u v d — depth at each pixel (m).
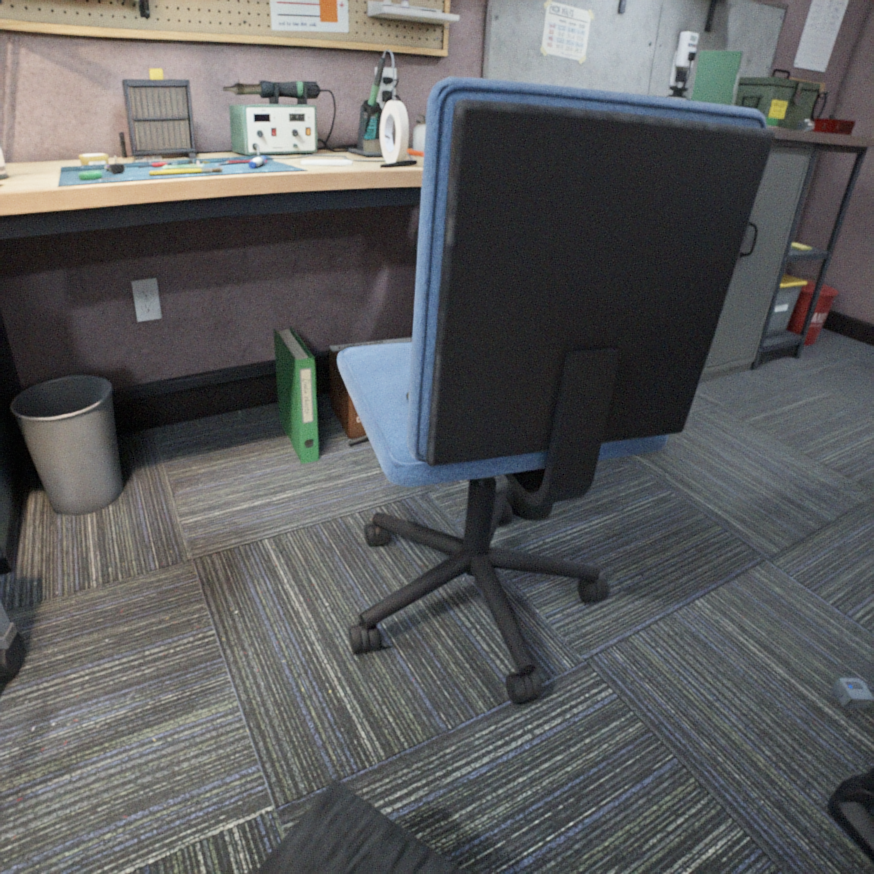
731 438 1.881
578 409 0.738
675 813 0.842
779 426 1.973
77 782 0.843
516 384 0.710
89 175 0.970
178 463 1.625
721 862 0.781
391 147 1.287
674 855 0.789
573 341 0.700
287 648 1.099
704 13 2.106
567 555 1.361
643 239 0.651
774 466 1.738
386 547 1.364
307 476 1.599
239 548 1.336
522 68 1.858
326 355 1.879
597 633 1.158
